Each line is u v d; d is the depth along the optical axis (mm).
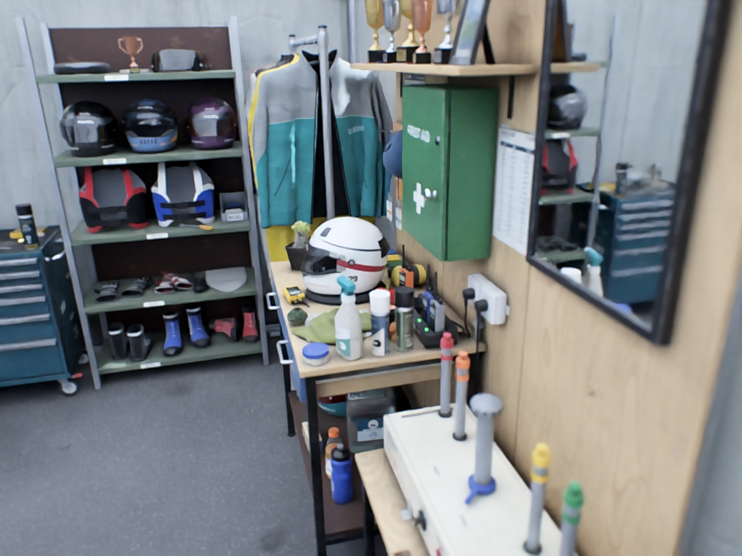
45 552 2111
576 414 1295
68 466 2558
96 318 3491
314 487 1763
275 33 3208
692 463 969
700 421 939
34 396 3102
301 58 2358
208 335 3478
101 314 3405
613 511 1197
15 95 3009
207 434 2757
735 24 798
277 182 2461
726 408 1008
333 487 1968
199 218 3066
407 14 1791
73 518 2266
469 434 1564
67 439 2742
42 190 3196
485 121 1508
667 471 1026
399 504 1504
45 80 2604
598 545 1264
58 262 3002
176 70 3088
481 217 1599
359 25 3197
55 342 2934
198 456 2605
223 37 3090
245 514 2267
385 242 2042
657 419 1037
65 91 2993
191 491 2394
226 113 2944
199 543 2136
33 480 2477
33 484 2453
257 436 2734
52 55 2906
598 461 1230
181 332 3524
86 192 2889
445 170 1528
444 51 1500
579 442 1295
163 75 2715
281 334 2540
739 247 835
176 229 3009
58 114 3000
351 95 2454
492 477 1373
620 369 1125
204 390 3124
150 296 3129
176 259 3428
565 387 1328
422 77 2027
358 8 3172
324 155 2427
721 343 891
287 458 2580
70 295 3151
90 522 2244
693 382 944
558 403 1365
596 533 1267
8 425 2858
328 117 2362
